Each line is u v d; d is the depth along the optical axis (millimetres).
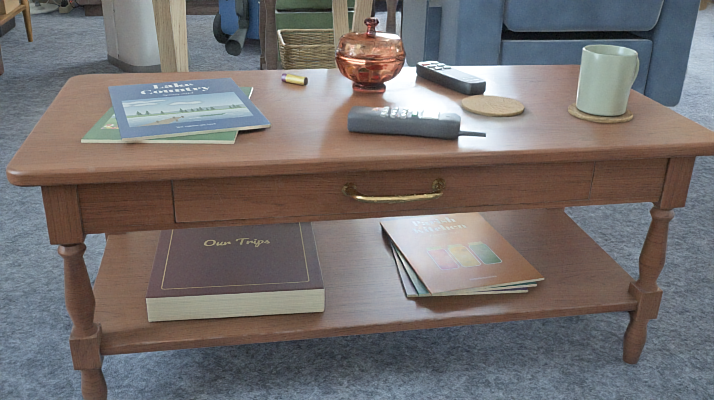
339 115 1101
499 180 1031
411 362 1227
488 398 1145
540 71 1393
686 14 2291
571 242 1367
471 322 1132
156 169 895
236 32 3253
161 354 1229
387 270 1252
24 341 1251
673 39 2318
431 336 1299
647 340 1302
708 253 1618
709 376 1208
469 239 1336
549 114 1134
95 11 4100
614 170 1062
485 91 1235
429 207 1028
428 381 1181
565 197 1063
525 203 1060
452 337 1297
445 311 1138
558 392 1163
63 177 877
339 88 1242
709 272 1538
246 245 1228
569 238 1382
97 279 1199
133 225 960
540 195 1054
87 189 928
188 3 4152
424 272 1219
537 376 1200
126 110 1066
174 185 946
